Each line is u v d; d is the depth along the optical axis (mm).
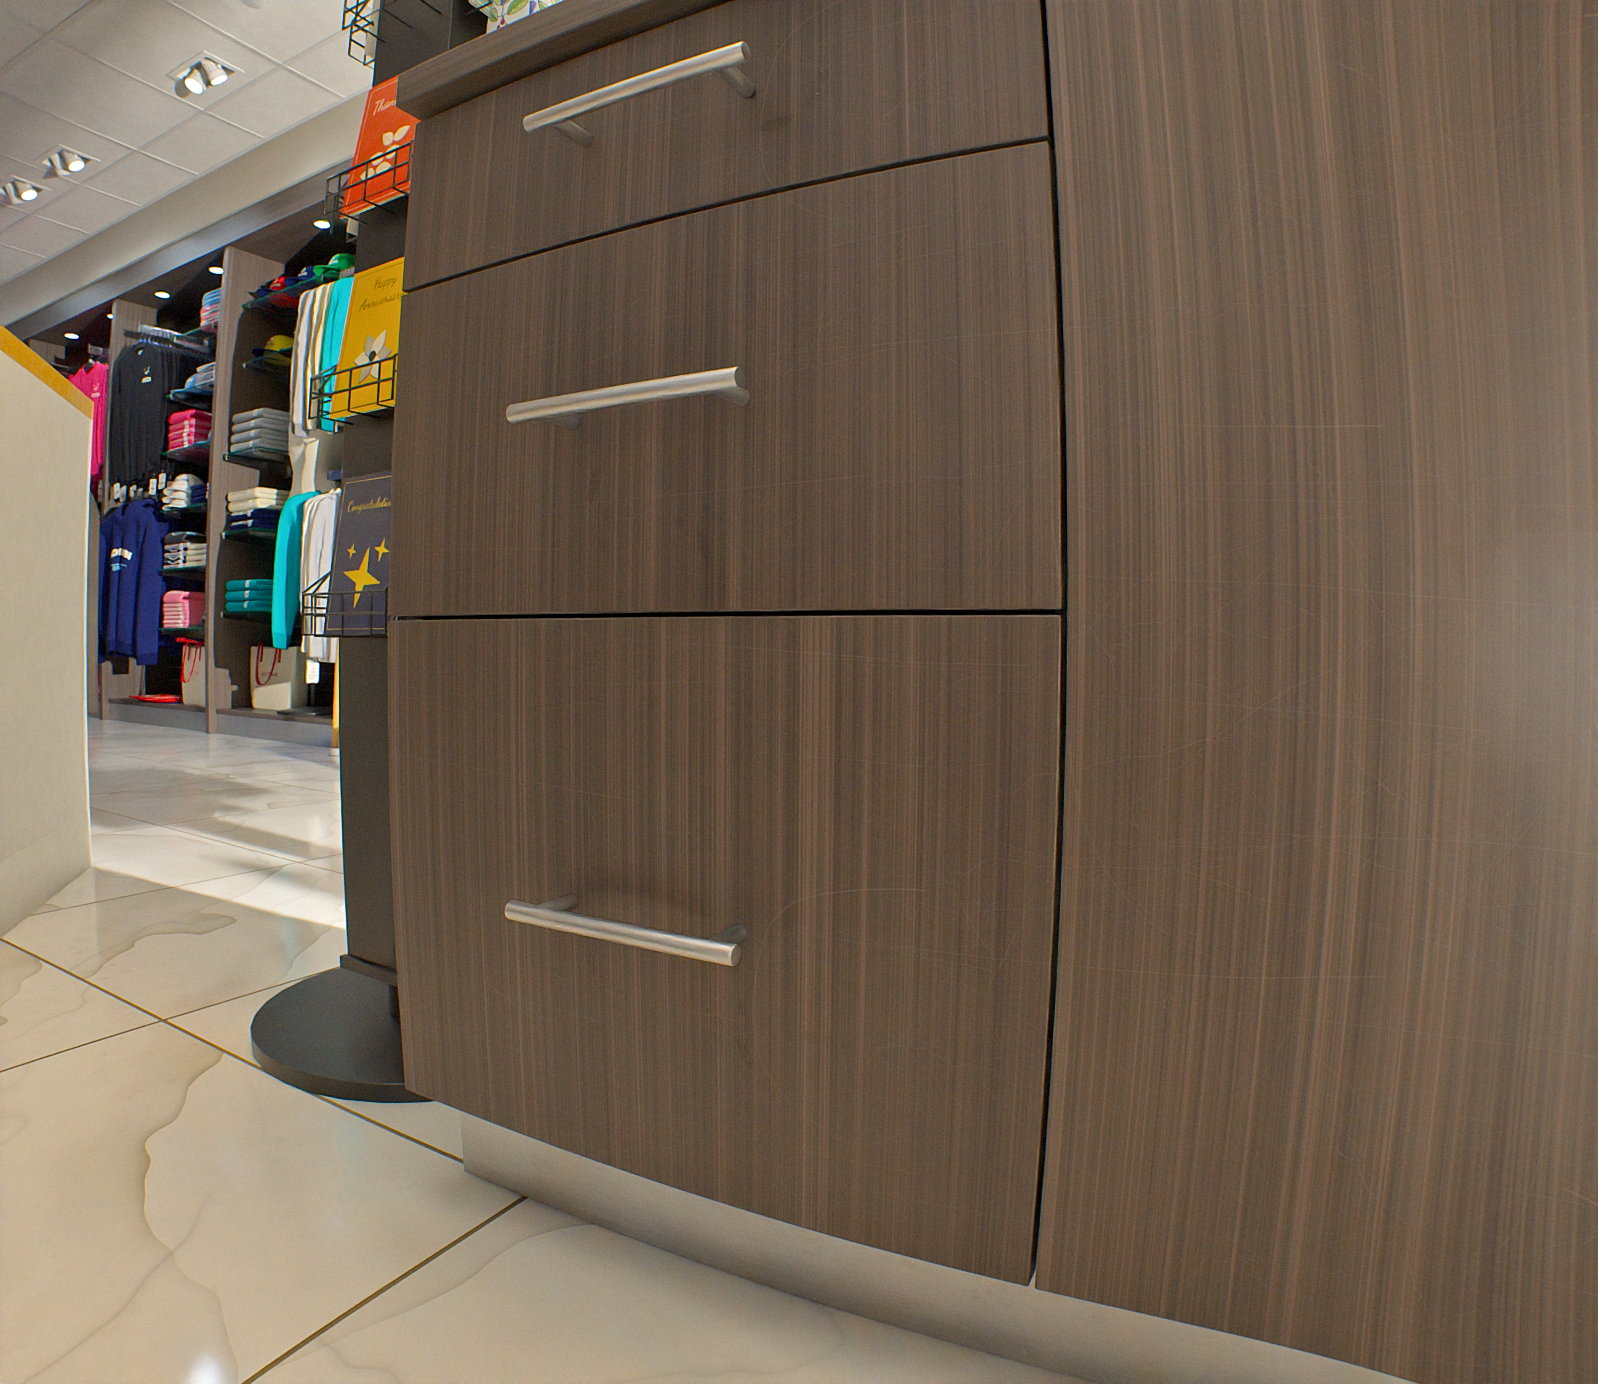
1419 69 382
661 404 578
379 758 1006
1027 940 478
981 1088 488
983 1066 488
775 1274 614
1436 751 389
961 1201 493
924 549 502
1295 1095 415
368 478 1009
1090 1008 462
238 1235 634
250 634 4455
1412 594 393
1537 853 368
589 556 604
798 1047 539
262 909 1494
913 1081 506
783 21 537
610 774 597
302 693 4329
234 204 4141
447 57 645
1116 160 450
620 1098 599
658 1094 585
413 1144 794
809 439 532
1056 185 480
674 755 575
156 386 4552
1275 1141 419
